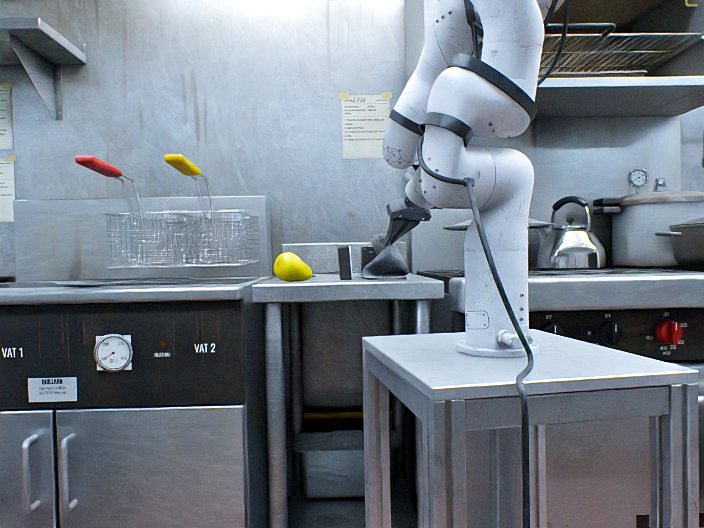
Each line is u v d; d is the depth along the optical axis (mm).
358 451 1599
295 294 1161
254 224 1590
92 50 1898
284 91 1917
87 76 1900
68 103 1900
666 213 1580
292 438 1779
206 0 1903
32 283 1649
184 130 1912
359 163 1929
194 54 1907
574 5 1705
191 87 1909
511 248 807
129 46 1901
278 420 1198
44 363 1152
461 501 634
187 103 1910
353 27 1918
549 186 1843
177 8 1902
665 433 691
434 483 628
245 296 1203
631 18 1809
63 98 1899
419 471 1214
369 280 1244
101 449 1159
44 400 1153
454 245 1840
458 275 1386
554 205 1713
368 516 1004
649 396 677
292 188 1926
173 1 1901
